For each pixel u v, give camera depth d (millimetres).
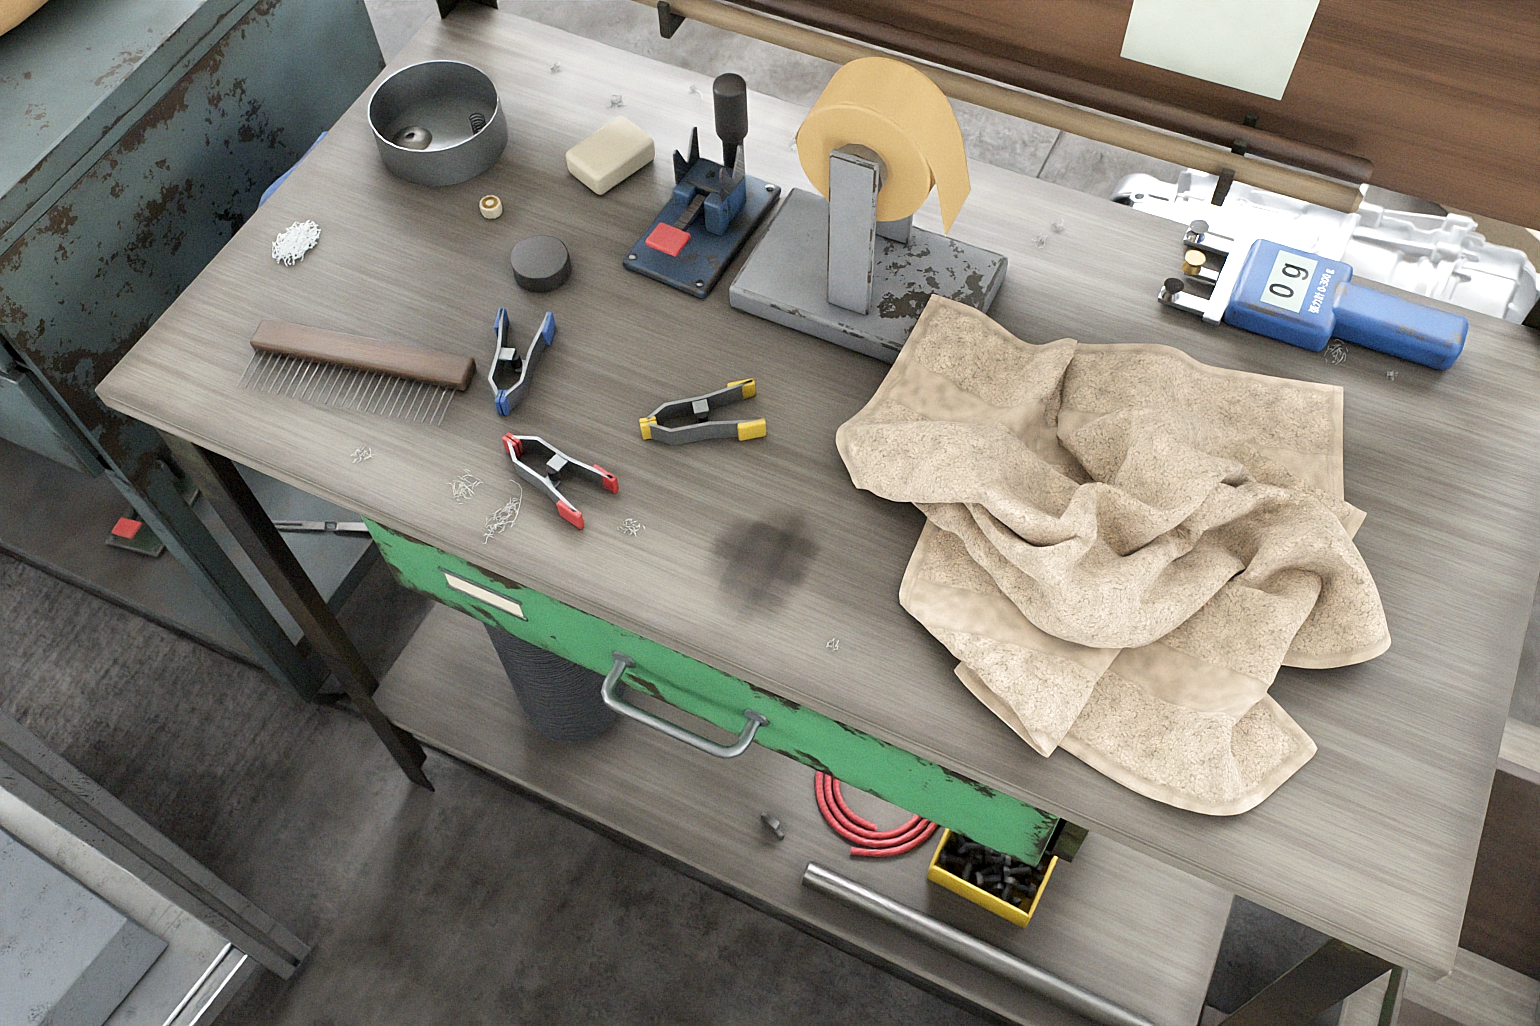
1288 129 876
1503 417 894
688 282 967
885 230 957
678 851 1352
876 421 899
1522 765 1407
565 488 888
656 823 1367
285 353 945
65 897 1318
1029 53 917
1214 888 1317
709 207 967
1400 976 1166
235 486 1106
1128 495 790
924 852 1344
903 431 850
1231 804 752
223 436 918
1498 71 786
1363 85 829
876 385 924
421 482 894
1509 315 1639
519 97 1083
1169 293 939
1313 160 850
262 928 1393
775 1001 1486
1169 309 950
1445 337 897
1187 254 951
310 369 946
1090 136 876
